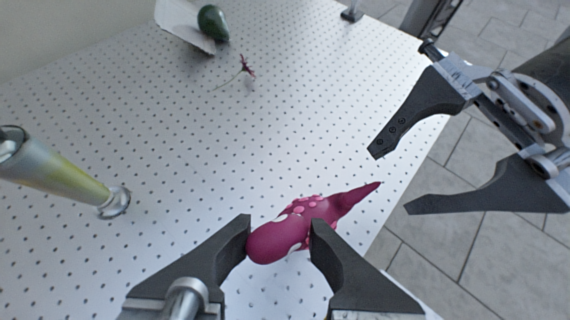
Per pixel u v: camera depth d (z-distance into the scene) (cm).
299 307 29.7
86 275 30.2
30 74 49.3
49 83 48.2
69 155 39.4
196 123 44.6
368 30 65.6
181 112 45.8
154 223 34.9
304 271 32.0
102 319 27.8
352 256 12.3
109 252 31.8
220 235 13.5
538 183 12.6
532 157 12.4
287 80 52.5
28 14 50.5
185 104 47.0
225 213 35.7
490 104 15.1
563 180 12.3
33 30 52.7
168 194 36.8
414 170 41.6
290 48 58.9
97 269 30.6
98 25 61.9
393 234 113.0
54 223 33.4
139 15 68.1
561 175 12.4
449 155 140.2
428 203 15.4
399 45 62.5
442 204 15.0
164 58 54.5
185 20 56.4
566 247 113.8
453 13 185.7
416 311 9.0
